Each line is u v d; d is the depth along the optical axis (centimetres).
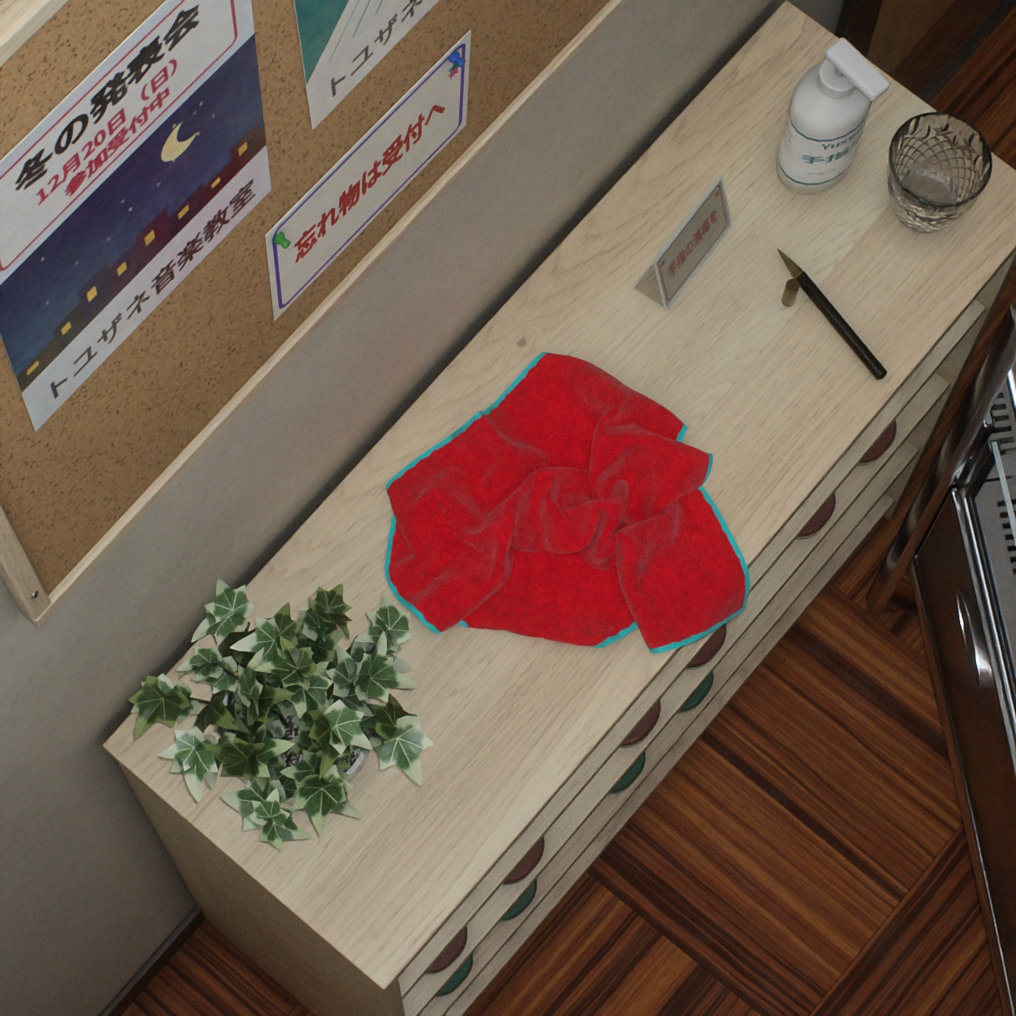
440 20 163.2
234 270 162.6
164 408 168.7
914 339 222.0
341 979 227.5
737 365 220.9
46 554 168.1
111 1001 281.5
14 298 137.4
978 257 224.7
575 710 210.9
